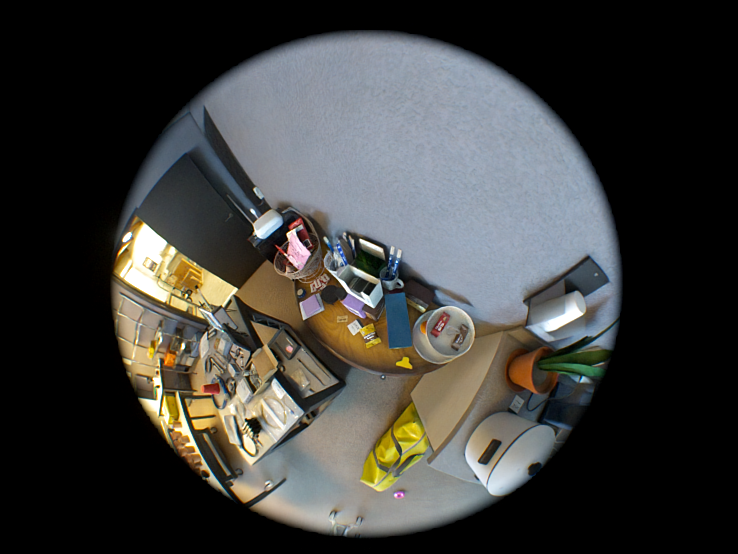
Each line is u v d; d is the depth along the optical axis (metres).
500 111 0.067
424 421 0.514
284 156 0.428
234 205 1.439
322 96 0.166
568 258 0.124
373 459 0.652
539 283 0.212
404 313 0.466
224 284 2.249
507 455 0.104
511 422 0.185
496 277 0.309
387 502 0.449
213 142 0.606
